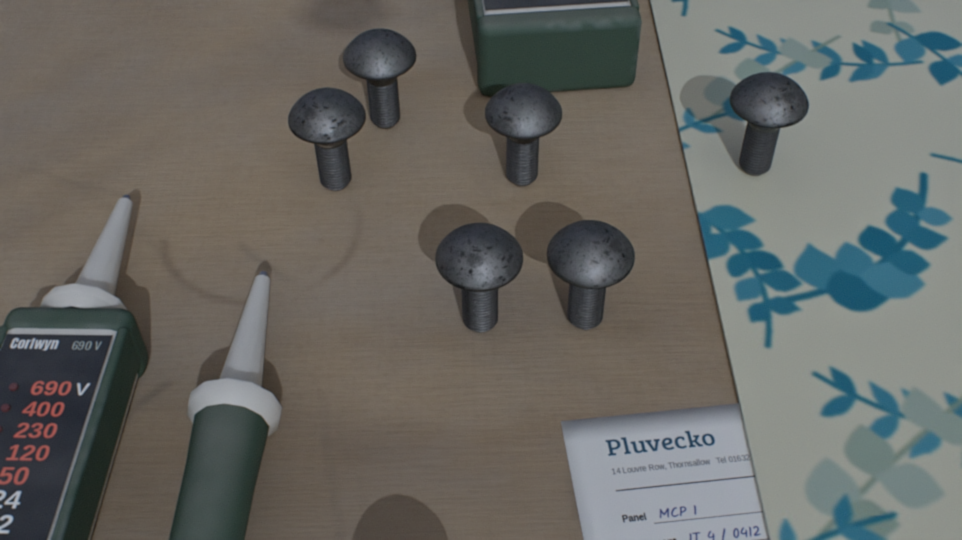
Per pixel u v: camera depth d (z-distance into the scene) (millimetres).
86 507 349
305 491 374
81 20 558
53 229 459
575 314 414
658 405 397
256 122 504
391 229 458
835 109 503
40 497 340
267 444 387
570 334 419
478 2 497
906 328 417
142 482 377
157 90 520
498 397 400
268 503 371
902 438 384
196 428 364
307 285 437
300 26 554
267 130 500
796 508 366
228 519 341
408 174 480
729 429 390
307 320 425
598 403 398
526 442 387
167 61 535
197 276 441
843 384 399
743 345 412
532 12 492
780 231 451
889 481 372
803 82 516
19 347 379
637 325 422
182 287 437
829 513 364
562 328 421
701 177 473
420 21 556
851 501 367
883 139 489
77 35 550
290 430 391
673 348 414
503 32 486
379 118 494
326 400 400
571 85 511
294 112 443
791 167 477
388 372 408
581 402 398
